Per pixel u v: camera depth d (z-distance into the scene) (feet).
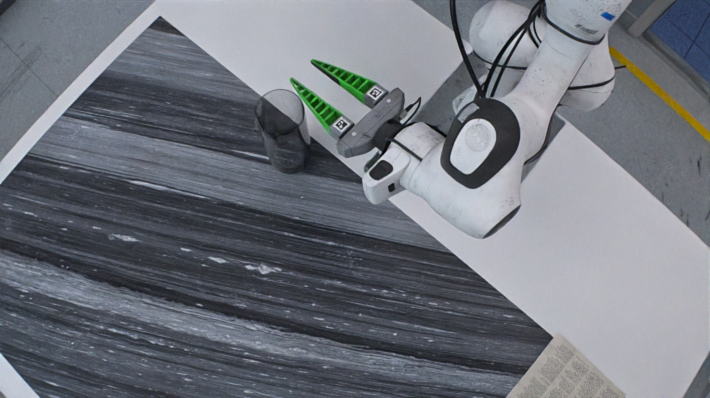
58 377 3.290
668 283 3.569
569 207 3.663
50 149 3.624
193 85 3.760
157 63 3.790
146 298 3.429
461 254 3.567
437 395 3.361
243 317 3.428
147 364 3.338
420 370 3.393
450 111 3.754
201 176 3.618
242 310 3.437
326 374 3.369
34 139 3.640
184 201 3.577
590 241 3.616
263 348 3.390
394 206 3.618
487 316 3.481
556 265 3.572
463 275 3.534
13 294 3.393
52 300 3.398
